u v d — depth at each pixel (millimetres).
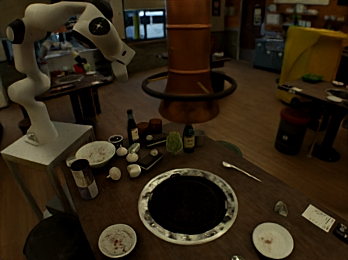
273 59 5246
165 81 4775
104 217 739
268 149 2298
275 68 5282
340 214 1426
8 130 2934
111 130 2818
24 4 3559
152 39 5706
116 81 4972
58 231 956
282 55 4986
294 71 3142
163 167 994
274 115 3066
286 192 807
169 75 548
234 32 6726
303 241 604
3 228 1404
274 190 823
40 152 1060
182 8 436
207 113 546
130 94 4079
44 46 2183
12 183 1883
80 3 696
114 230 663
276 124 2812
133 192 854
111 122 3031
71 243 903
